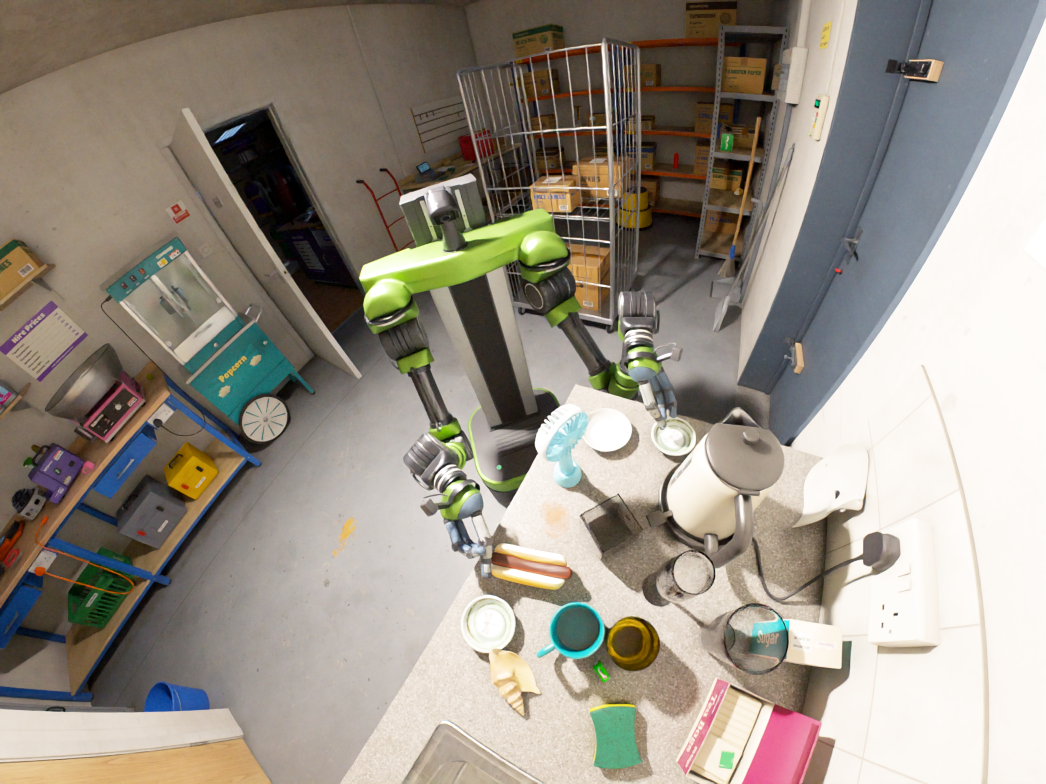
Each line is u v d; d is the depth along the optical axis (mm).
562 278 849
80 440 1174
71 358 1089
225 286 1893
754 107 2315
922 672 160
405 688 422
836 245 953
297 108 1851
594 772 309
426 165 2892
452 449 810
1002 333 180
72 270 1000
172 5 747
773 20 1565
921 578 201
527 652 445
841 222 887
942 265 282
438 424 911
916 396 312
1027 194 137
